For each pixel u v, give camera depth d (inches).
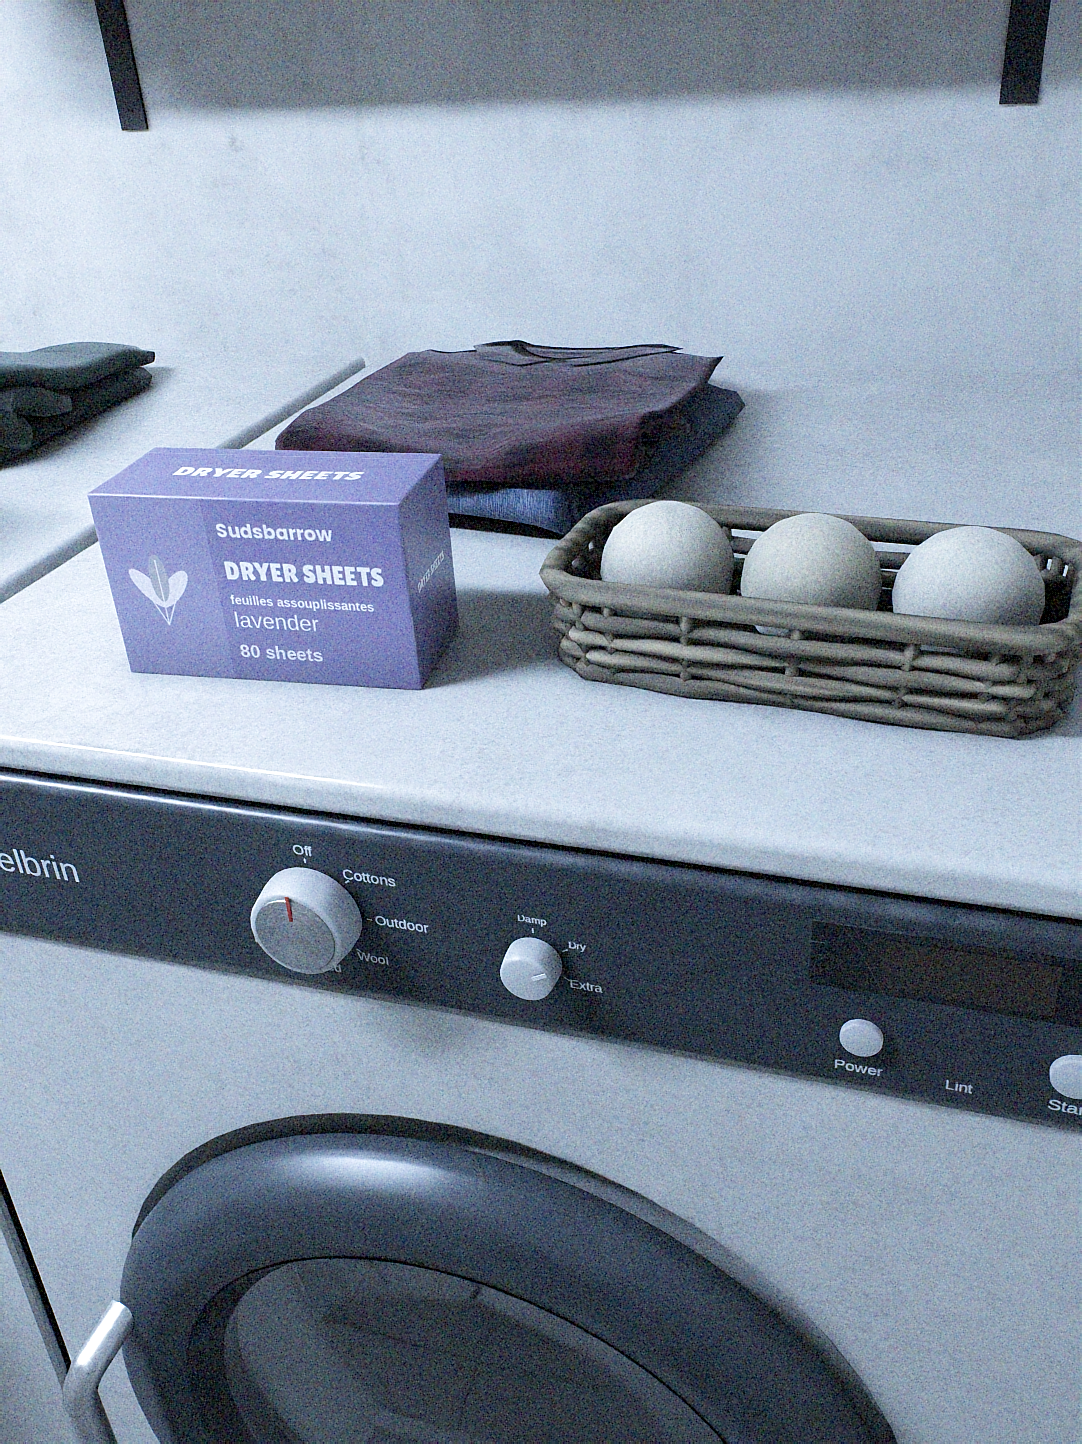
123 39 51.91
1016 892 21.12
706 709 26.01
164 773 25.76
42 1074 32.31
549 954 24.48
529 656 28.44
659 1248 27.23
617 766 24.37
